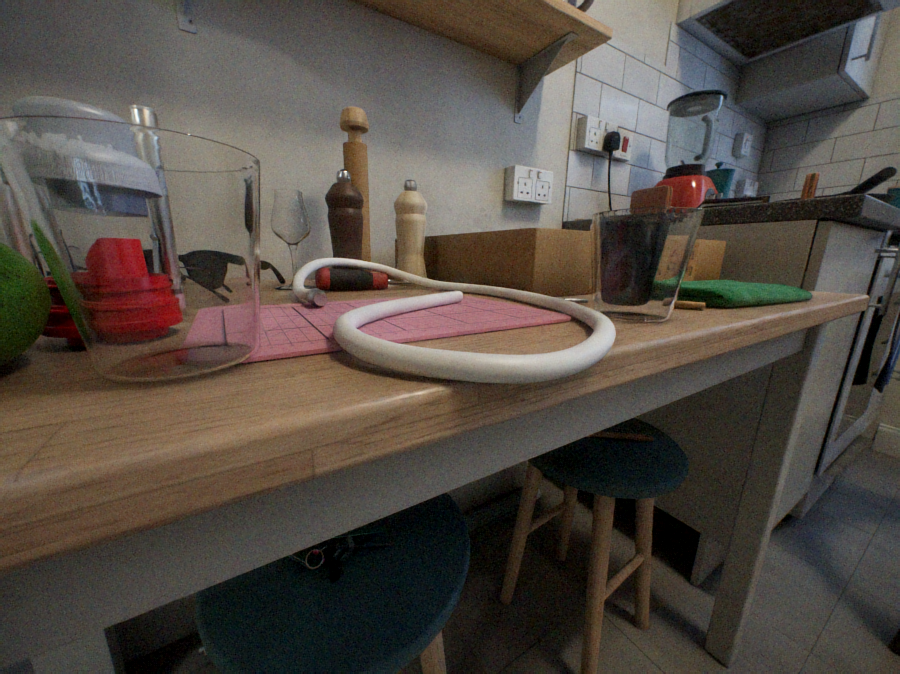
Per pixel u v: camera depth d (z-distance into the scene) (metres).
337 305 0.327
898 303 1.105
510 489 1.190
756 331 0.303
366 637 0.321
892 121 1.355
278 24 0.613
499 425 0.220
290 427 0.109
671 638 0.737
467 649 0.711
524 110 0.921
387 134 0.749
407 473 0.189
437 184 0.834
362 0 0.660
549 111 0.966
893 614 0.793
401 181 0.787
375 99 0.722
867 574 0.893
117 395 0.124
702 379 0.368
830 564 0.921
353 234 0.498
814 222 0.614
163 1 0.534
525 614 0.782
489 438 0.217
